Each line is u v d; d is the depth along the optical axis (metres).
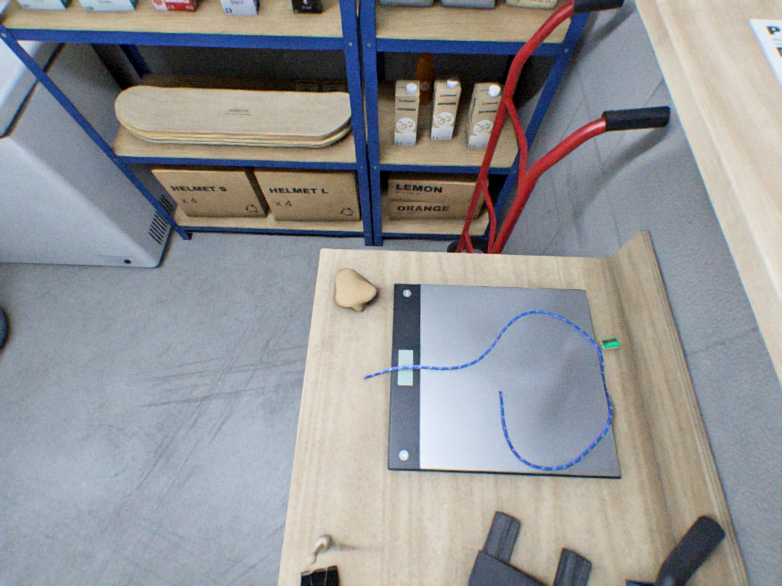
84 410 1.505
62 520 1.351
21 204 1.316
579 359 0.659
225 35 0.943
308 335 1.636
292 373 1.569
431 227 1.722
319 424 0.635
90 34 0.953
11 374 1.562
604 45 0.857
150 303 1.694
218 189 1.560
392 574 0.551
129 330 1.642
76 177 1.269
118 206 1.465
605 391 0.651
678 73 0.262
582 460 0.593
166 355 1.597
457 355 0.661
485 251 1.646
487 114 1.223
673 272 0.620
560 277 0.750
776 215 0.207
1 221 1.418
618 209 0.781
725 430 0.514
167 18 0.953
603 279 0.748
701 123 0.240
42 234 1.492
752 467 0.474
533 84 1.311
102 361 1.586
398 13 0.966
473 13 0.967
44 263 1.722
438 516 0.581
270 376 1.563
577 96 0.980
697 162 0.242
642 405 0.650
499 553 0.541
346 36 0.931
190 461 1.431
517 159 1.279
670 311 0.613
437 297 0.706
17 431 1.472
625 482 0.601
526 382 0.642
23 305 1.687
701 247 0.565
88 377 1.558
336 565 0.548
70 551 1.313
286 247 1.815
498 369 0.651
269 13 0.964
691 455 0.542
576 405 0.627
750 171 0.219
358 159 1.306
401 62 1.431
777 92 0.246
